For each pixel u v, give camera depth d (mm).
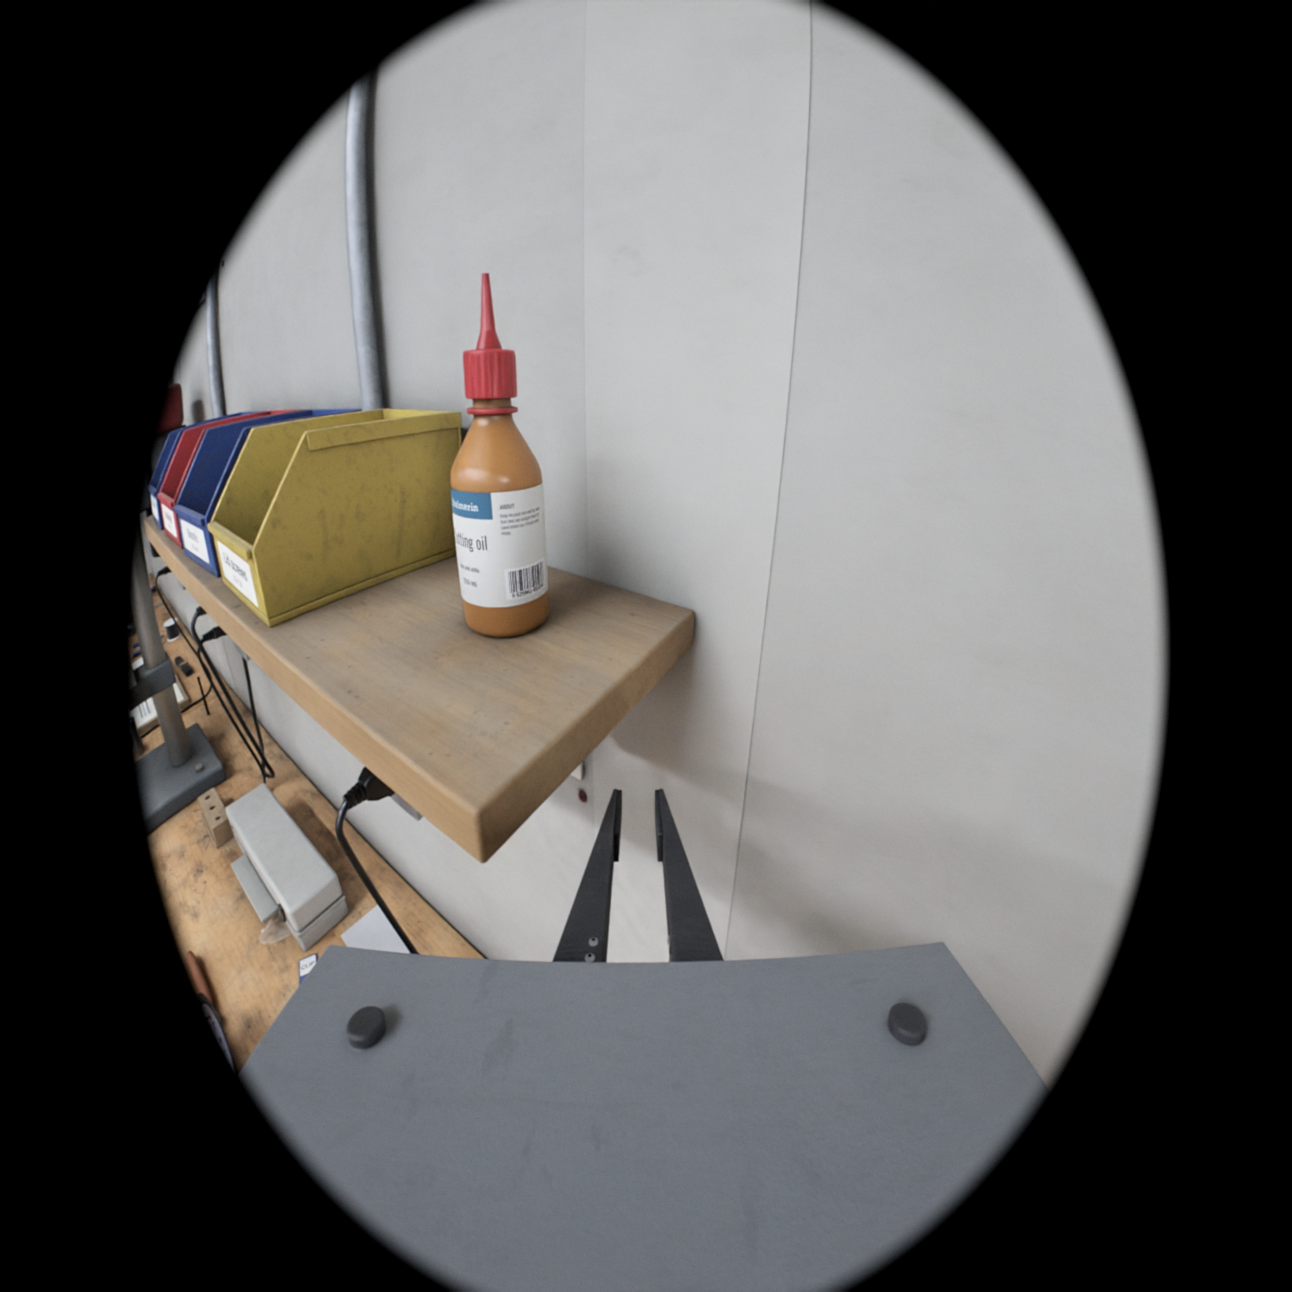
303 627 229
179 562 316
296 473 224
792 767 260
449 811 146
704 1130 56
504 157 246
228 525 271
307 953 535
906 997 73
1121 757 169
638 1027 70
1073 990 202
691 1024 71
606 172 219
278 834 599
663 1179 50
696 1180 50
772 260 193
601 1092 61
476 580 214
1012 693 190
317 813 722
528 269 260
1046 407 156
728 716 272
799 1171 51
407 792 160
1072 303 139
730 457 229
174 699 710
